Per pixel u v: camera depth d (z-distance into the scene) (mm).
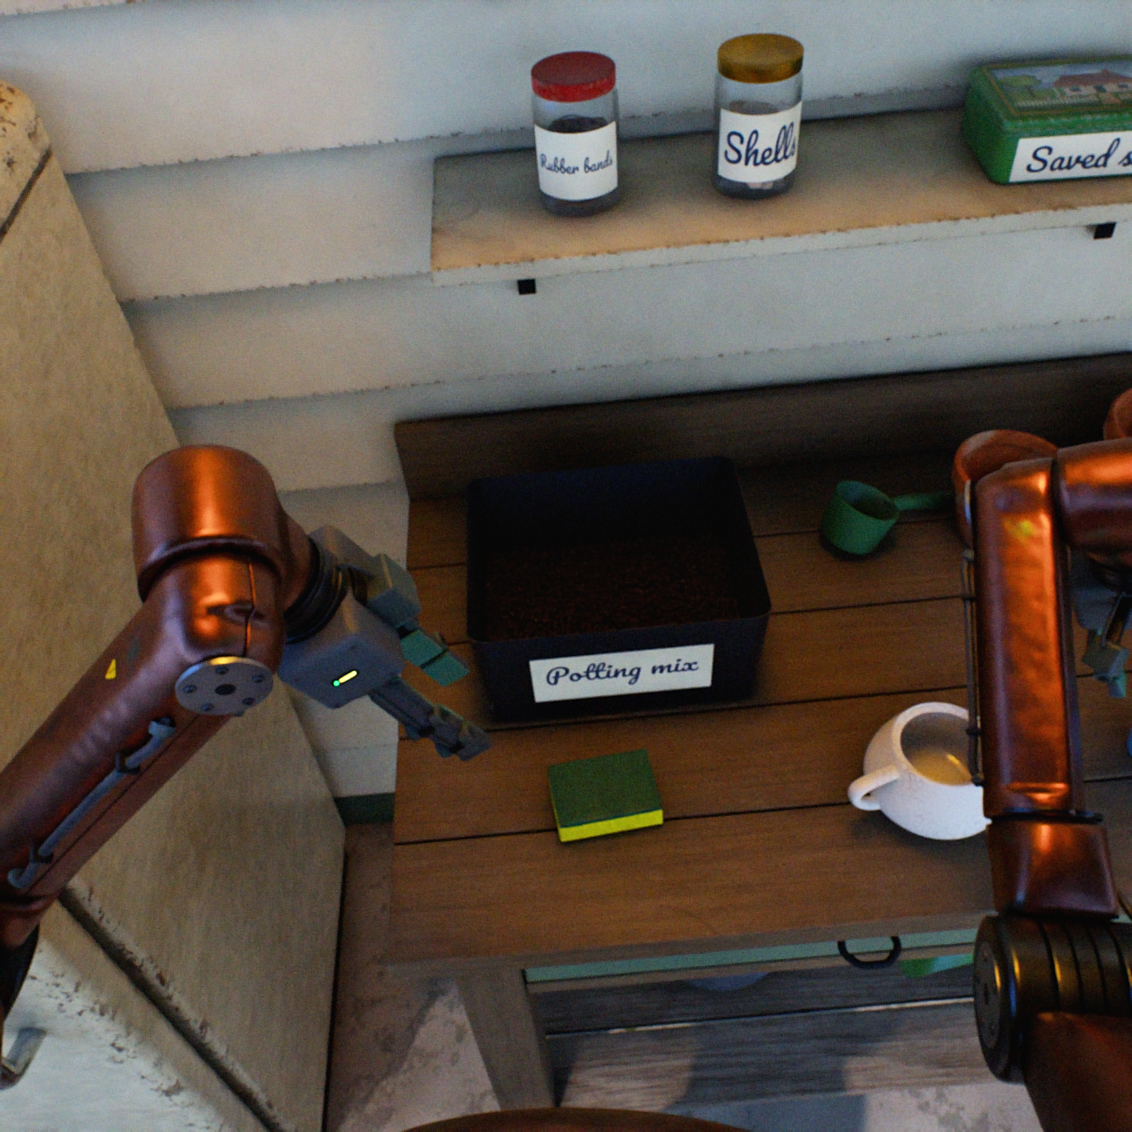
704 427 1316
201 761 1213
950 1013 1502
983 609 769
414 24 988
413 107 1037
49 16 967
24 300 900
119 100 1018
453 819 1050
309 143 1054
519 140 1077
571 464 1347
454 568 1284
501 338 1239
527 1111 376
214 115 1032
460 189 1021
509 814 1049
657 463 1171
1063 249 1203
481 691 1155
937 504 1272
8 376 861
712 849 1008
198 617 510
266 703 1486
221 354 1234
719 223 944
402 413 1316
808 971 1556
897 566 1235
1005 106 925
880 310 1242
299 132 1046
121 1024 959
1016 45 1029
